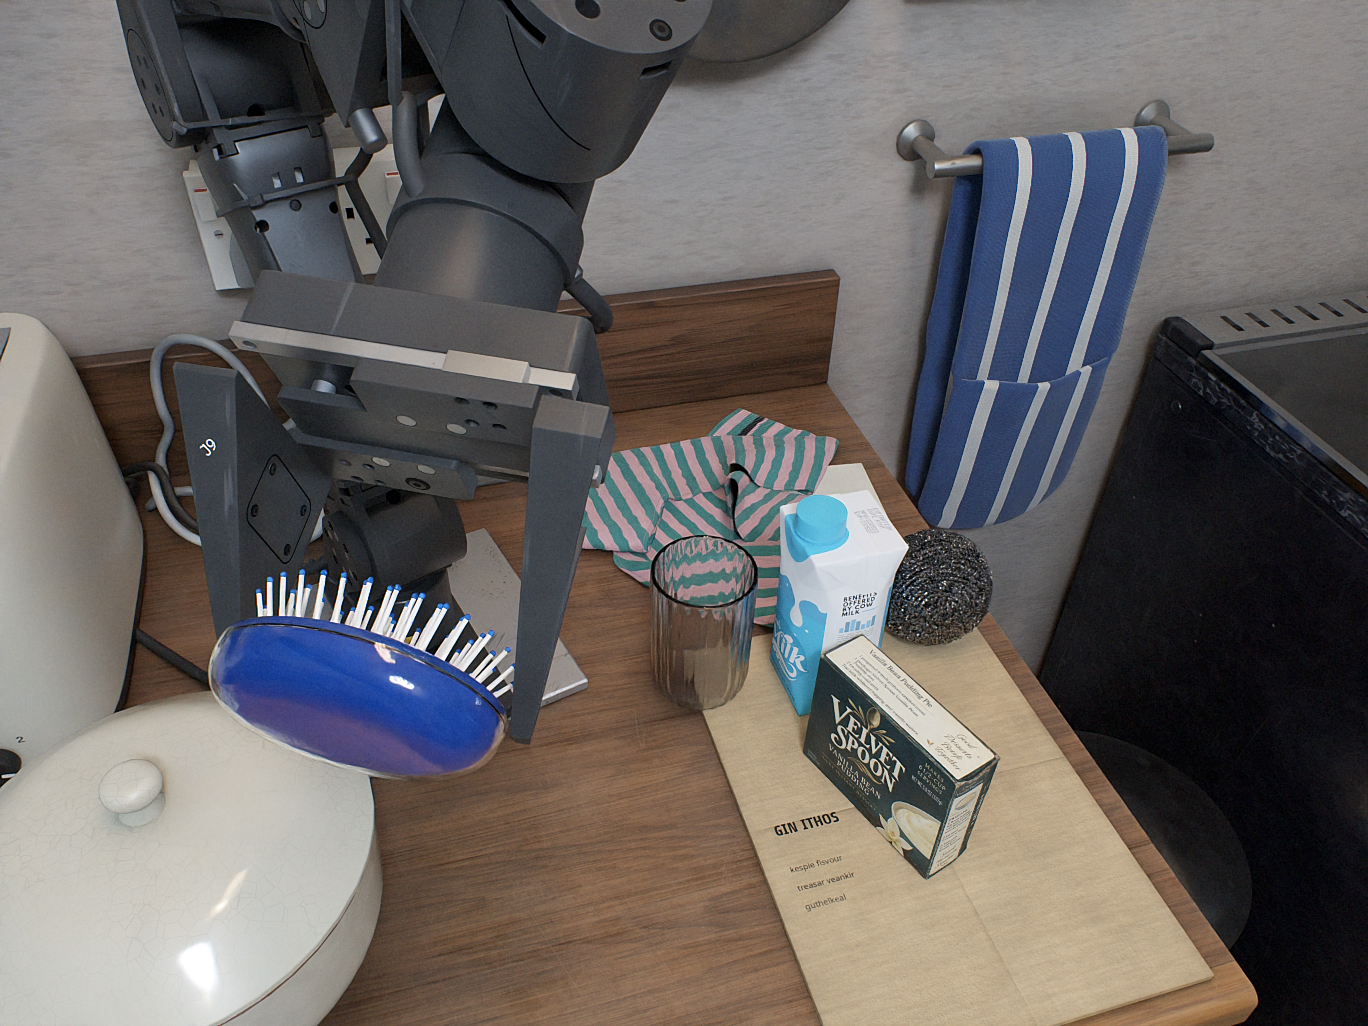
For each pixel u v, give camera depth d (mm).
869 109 866
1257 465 983
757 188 882
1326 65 964
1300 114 990
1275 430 956
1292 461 943
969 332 930
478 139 309
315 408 317
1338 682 932
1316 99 984
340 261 584
